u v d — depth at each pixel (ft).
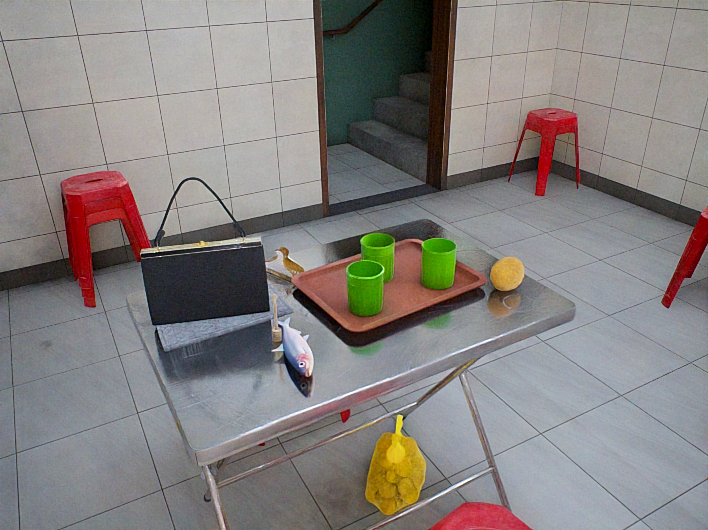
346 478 6.140
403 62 16.723
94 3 8.718
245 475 5.548
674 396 7.157
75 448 6.595
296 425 3.471
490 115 13.183
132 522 5.715
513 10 12.319
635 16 11.449
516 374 7.585
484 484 6.036
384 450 5.965
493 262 5.053
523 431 6.689
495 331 4.141
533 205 12.555
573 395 7.207
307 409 3.473
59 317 9.008
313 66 10.735
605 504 5.792
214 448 3.237
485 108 13.036
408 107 15.728
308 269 5.007
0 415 7.097
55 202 9.590
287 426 3.439
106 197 8.807
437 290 4.627
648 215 11.970
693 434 6.594
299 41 10.422
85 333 8.613
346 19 15.400
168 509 5.848
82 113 9.243
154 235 10.615
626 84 11.974
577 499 5.850
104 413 7.092
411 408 6.346
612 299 9.150
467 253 5.213
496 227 11.603
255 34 10.010
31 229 9.585
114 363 7.962
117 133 9.609
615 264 10.154
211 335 4.152
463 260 5.095
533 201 12.754
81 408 7.178
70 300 9.449
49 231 9.731
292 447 6.543
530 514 5.706
